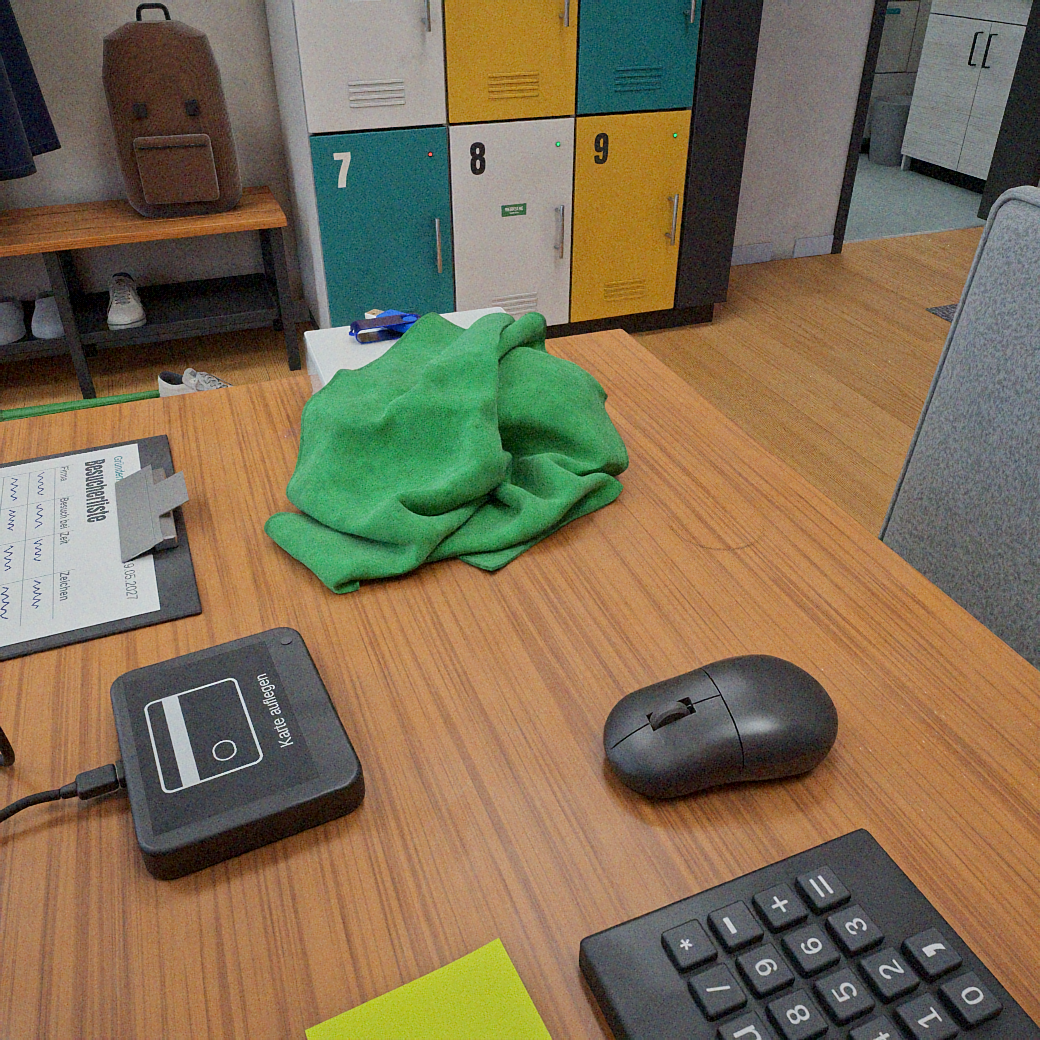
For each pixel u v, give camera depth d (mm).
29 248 2146
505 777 421
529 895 371
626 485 635
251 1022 327
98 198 2473
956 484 790
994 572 757
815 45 2985
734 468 655
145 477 620
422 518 544
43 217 2325
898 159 4638
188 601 523
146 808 382
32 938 353
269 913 363
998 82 3929
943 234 3668
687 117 2428
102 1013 329
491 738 441
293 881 376
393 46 2082
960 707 459
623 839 393
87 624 505
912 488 848
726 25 2333
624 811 406
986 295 741
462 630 507
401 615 518
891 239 3605
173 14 2313
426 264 2384
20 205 2414
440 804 409
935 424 812
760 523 597
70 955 347
